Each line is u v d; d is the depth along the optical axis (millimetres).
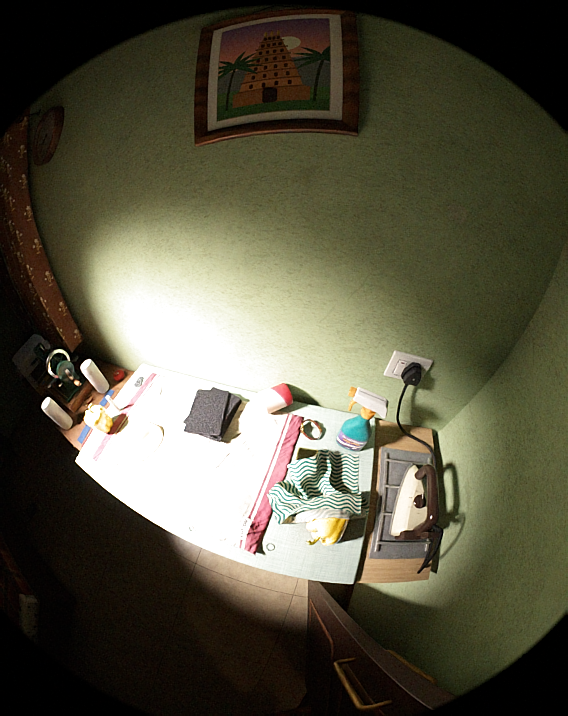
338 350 512
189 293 494
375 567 349
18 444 1057
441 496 492
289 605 715
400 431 618
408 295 360
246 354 608
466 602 153
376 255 326
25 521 549
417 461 540
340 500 415
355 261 347
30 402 1389
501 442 321
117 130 151
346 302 415
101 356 931
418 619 235
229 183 281
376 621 382
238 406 644
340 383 594
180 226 361
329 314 447
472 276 279
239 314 509
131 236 388
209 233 366
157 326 619
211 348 629
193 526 406
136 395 667
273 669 344
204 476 499
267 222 331
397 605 362
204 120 170
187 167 257
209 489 474
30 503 723
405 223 266
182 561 858
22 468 907
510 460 272
